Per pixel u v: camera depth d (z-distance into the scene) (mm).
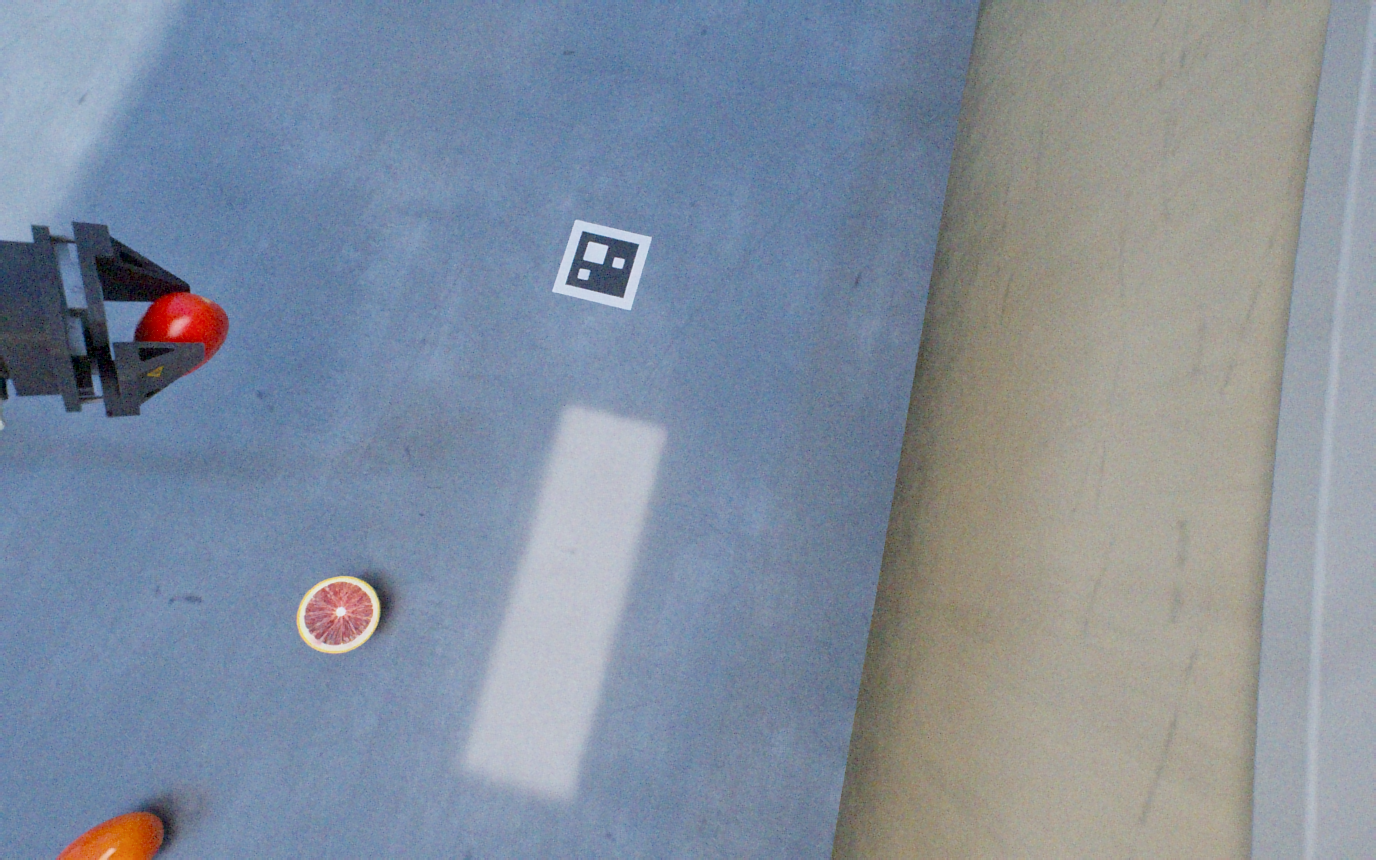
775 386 629
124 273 399
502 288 653
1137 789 509
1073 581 654
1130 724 532
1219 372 545
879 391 628
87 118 696
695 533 598
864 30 722
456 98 703
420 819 544
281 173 683
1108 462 653
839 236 665
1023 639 711
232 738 559
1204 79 690
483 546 595
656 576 589
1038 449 795
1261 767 390
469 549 595
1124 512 608
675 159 686
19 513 603
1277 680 394
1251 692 441
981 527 887
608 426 621
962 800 744
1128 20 900
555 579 588
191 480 609
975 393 1042
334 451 615
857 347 638
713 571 590
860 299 650
